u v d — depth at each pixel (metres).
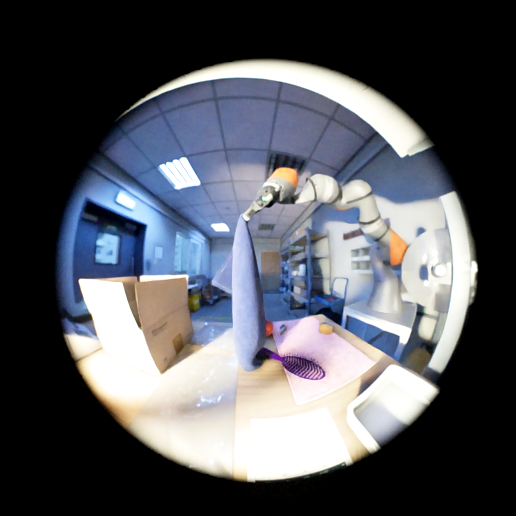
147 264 1.229
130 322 0.098
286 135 0.607
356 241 1.023
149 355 0.108
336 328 0.350
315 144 0.662
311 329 0.371
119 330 0.091
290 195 0.363
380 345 0.574
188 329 0.293
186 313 0.301
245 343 0.197
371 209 0.294
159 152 0.465
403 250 0.258
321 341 0.285
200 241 3.420
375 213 0.297
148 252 1.255
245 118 0.407
